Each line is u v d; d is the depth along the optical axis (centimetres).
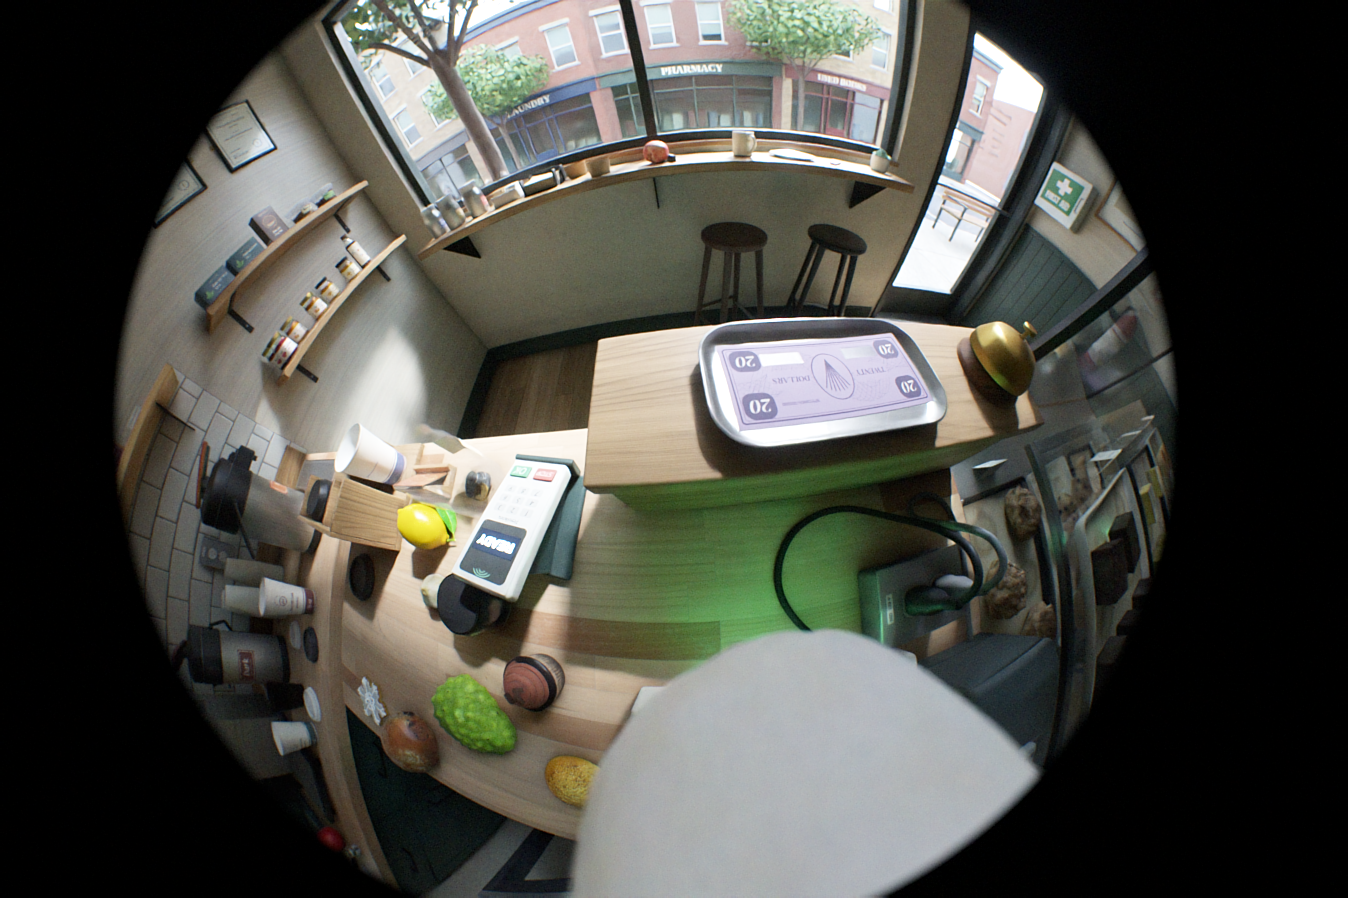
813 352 16.3
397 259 92.2
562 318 158.8
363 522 25.6
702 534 26.8
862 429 13.2
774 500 26.7
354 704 16.2
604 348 20.4
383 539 28.4
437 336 128.5
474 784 12.1
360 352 79.7
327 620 24.8
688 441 15.5
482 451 37.0
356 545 32.6
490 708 17.9
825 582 21.6
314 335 48.5
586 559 27.5
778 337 17.7
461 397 149.6
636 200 95.8
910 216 76.9
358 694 17.6
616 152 75.7
